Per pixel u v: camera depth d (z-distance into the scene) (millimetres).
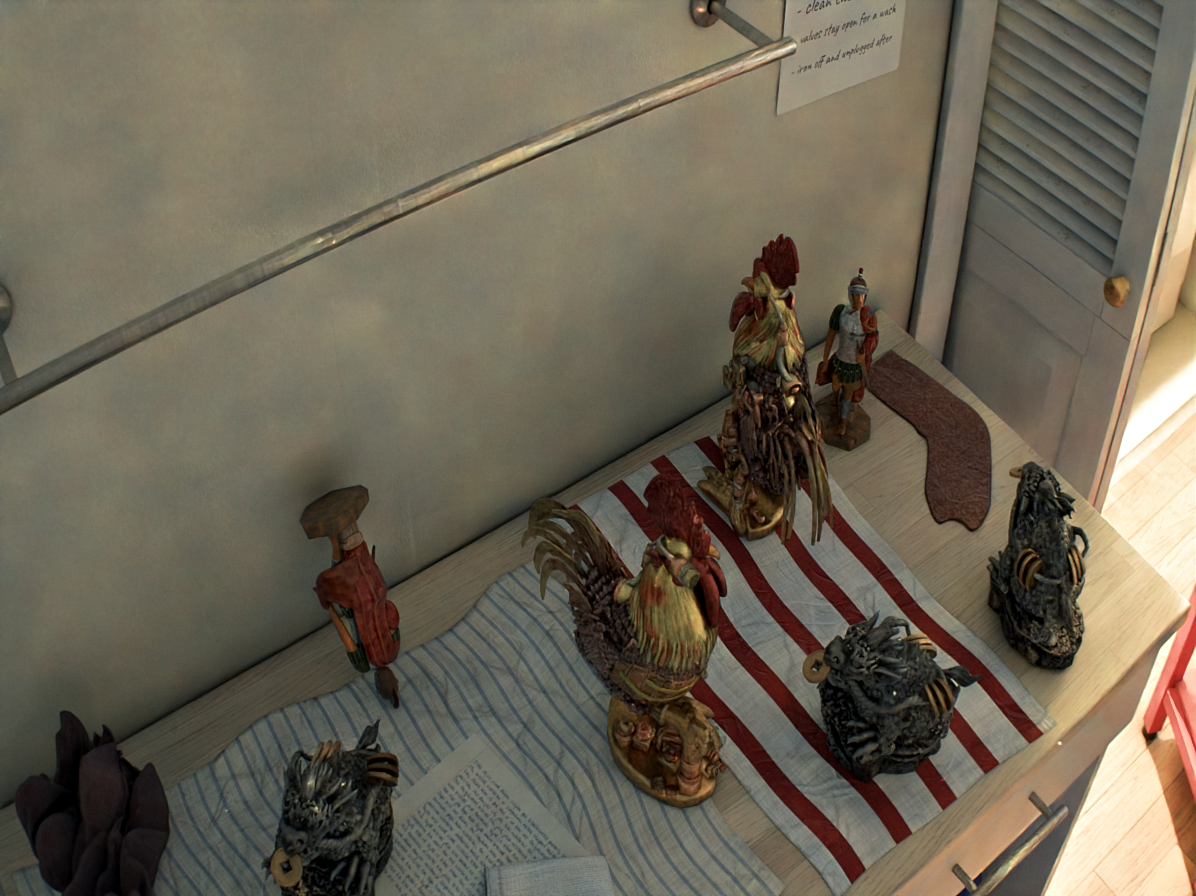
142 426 1105
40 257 962
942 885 1311
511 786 1239
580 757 1261
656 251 1401
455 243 1227
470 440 1371
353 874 1113
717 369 1568
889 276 1698
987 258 1725
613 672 1182
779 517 1449
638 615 1131
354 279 1174
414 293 1226
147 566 1183
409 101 1114
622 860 1187
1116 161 1486
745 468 1384
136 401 1089
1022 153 1619
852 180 1549
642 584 1127
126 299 1033
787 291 1332
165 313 935
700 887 1168
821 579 1408
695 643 1118
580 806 1225
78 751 1157
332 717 1287
